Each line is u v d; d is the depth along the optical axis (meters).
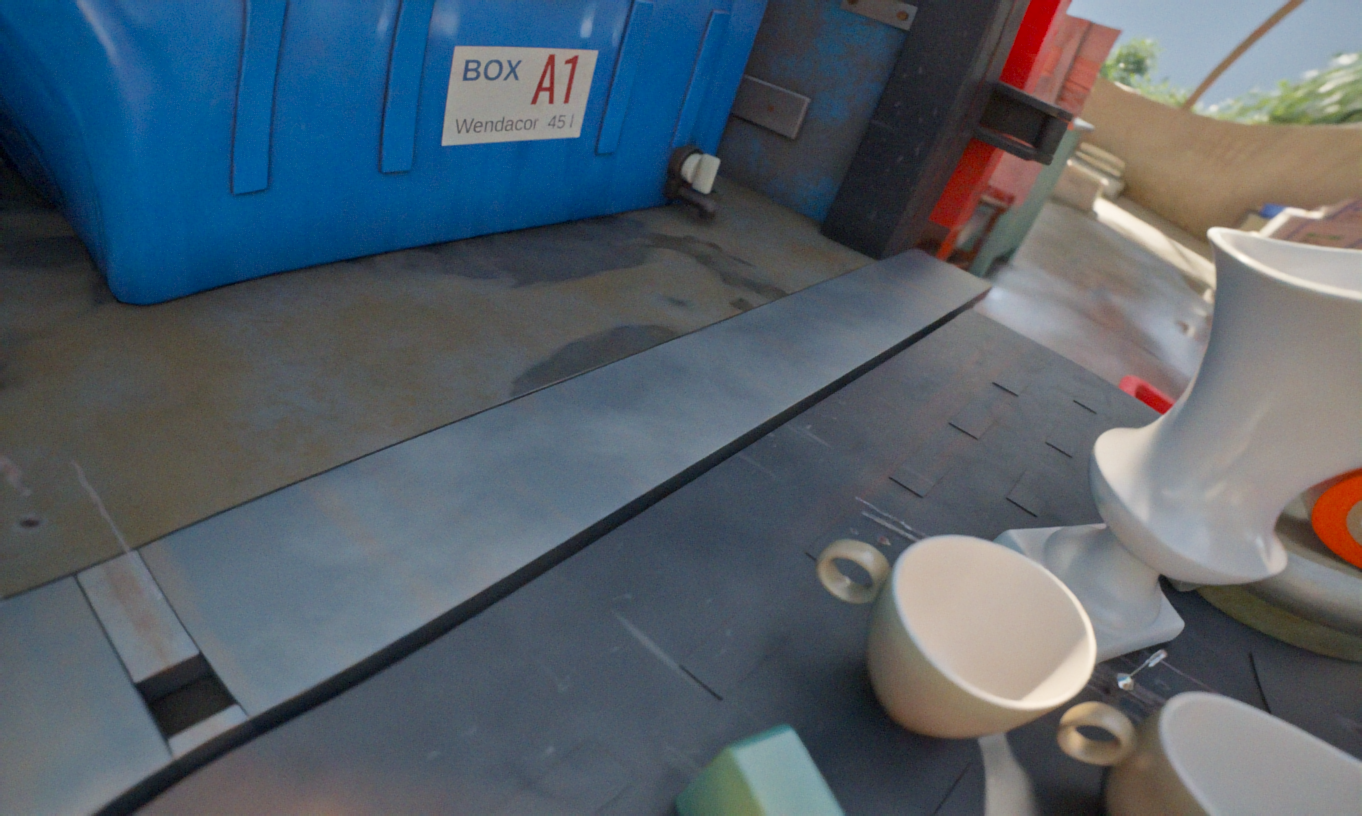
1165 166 6.170
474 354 0.427
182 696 0.230
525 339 0.454
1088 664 0.238
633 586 0.309
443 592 0.284
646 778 0.238
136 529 0.264
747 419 0.436
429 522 0.312
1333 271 0.287
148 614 0.234
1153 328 3.112
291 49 0.352
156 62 0.300
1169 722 0.239
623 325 0.499
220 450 0.315
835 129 0.746
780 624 0.310
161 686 0.222
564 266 0.555
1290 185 5.638
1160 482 0.291
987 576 0.291
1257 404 0.249
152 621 0.232
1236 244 0.282
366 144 0.435
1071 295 3.129
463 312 0.464
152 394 0.332
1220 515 0.272
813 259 0.695
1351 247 4.120
